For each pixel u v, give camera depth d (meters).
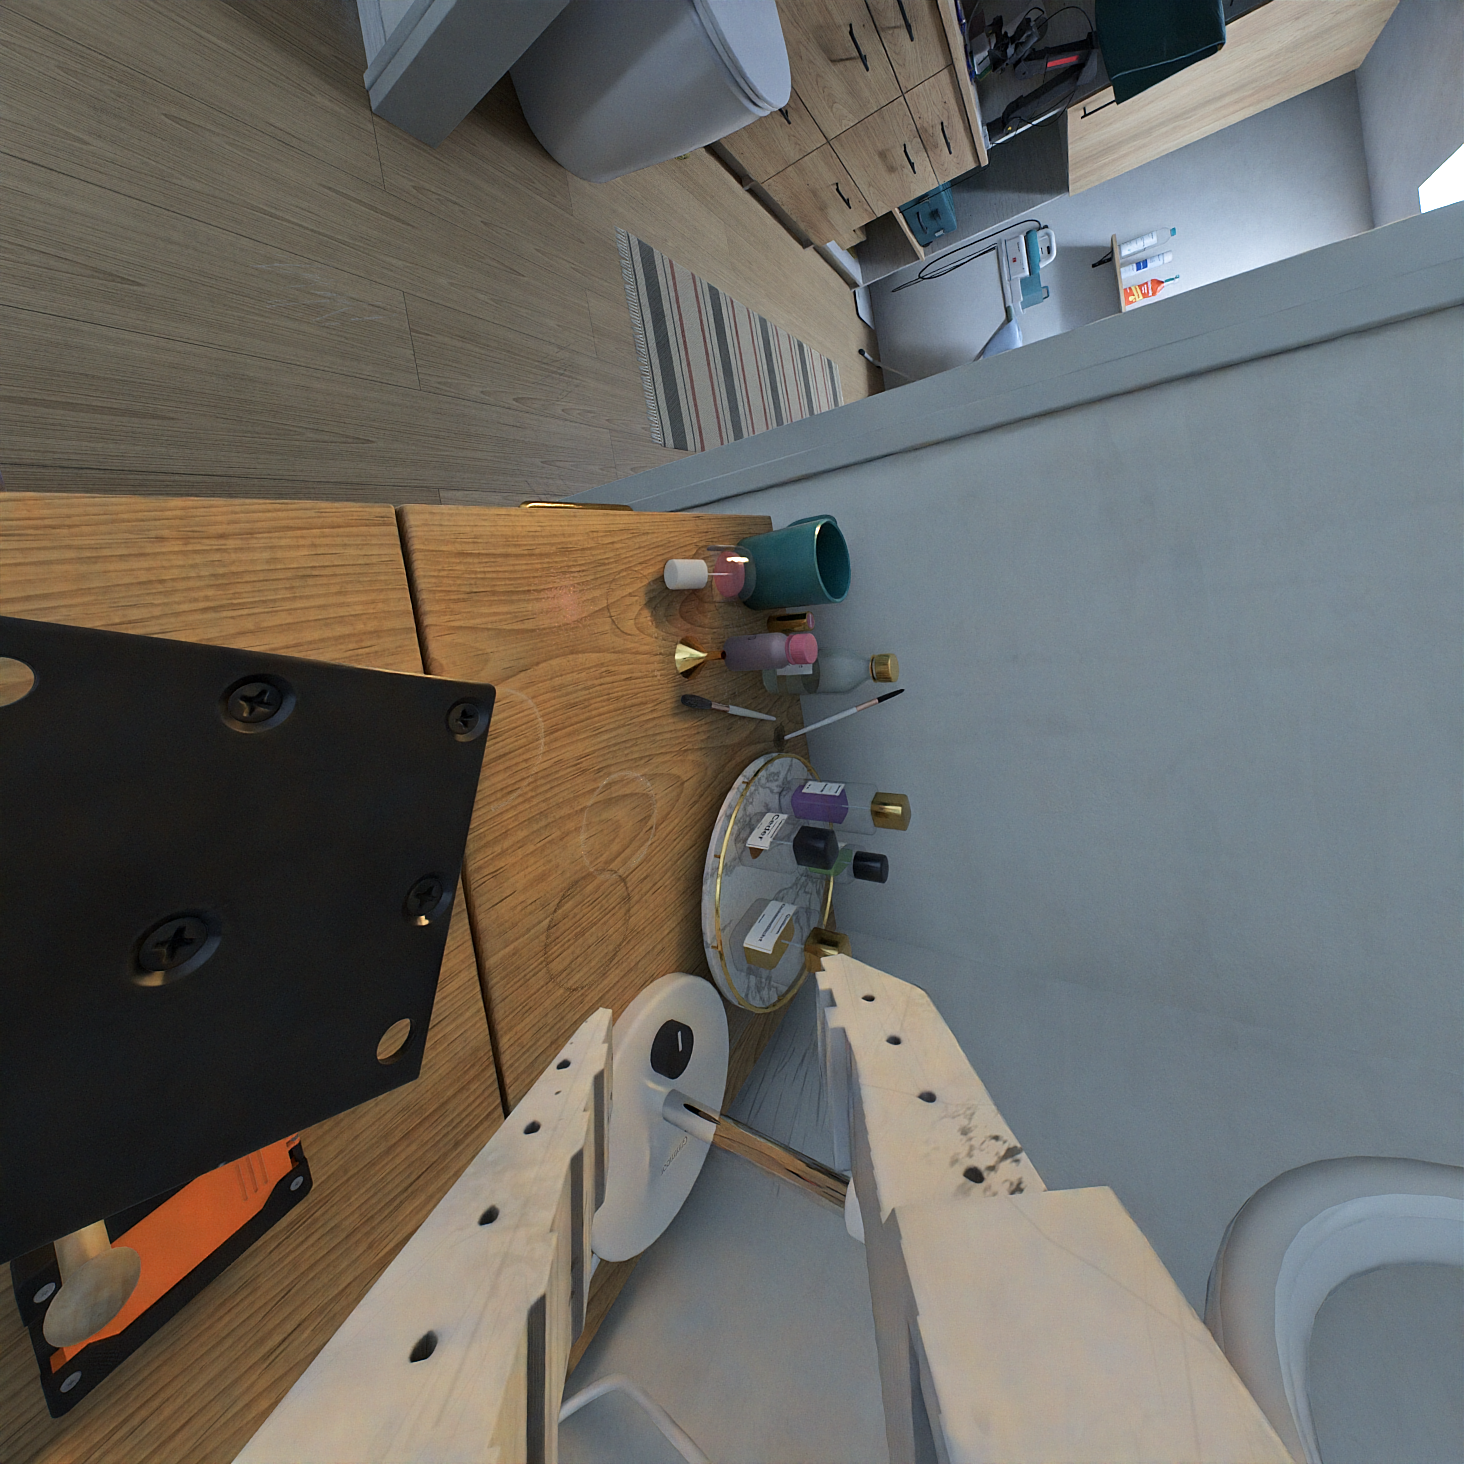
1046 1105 0.424
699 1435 0.287
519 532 0.325
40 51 0.666
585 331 1.392
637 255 1.603
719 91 1.155
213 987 0.097
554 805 0.322
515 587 0.318
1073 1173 0.377
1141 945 0.498
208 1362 0.183
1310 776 0.424
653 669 0.408
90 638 0.090
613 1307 0.345
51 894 0.084
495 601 0.306
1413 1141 0.364
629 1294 0.350
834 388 2.887
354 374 0.921
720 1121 0.323
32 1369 0.155
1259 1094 0.407
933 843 0.593
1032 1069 0.454
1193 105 2.234
